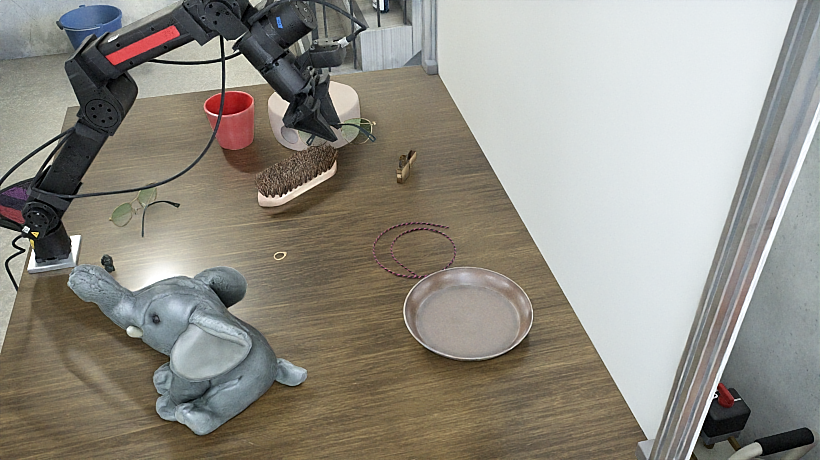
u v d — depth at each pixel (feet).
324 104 3.768
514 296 3.980
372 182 4.922
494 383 3.577
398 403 3.489
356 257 4.323
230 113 5.360
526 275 4.183
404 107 5.712
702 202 2.591
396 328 3.871
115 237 4.496
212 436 3.356
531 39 3.954
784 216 4.967
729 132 2.376
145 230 4.546
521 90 4.230
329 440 3.332
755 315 5.455
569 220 3.823
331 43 3.461
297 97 3.570
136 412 3.466
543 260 4.282
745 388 5.730
